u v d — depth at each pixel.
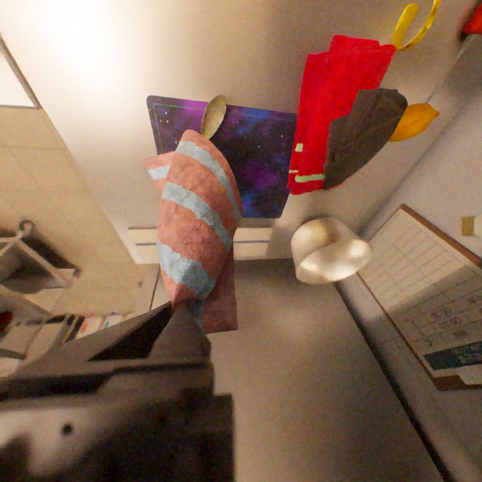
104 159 0.285
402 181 0.396
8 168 1.108
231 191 0.216
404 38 0.221
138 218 0.378
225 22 0.196
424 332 0.357
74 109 0.236
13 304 1.344
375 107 0.234
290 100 0.255
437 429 0.342
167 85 0.229
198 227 0.154
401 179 0.379
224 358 0.412
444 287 0.324
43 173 1.153
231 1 0.186
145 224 0.392
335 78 0.209
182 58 0.212
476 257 0.284
